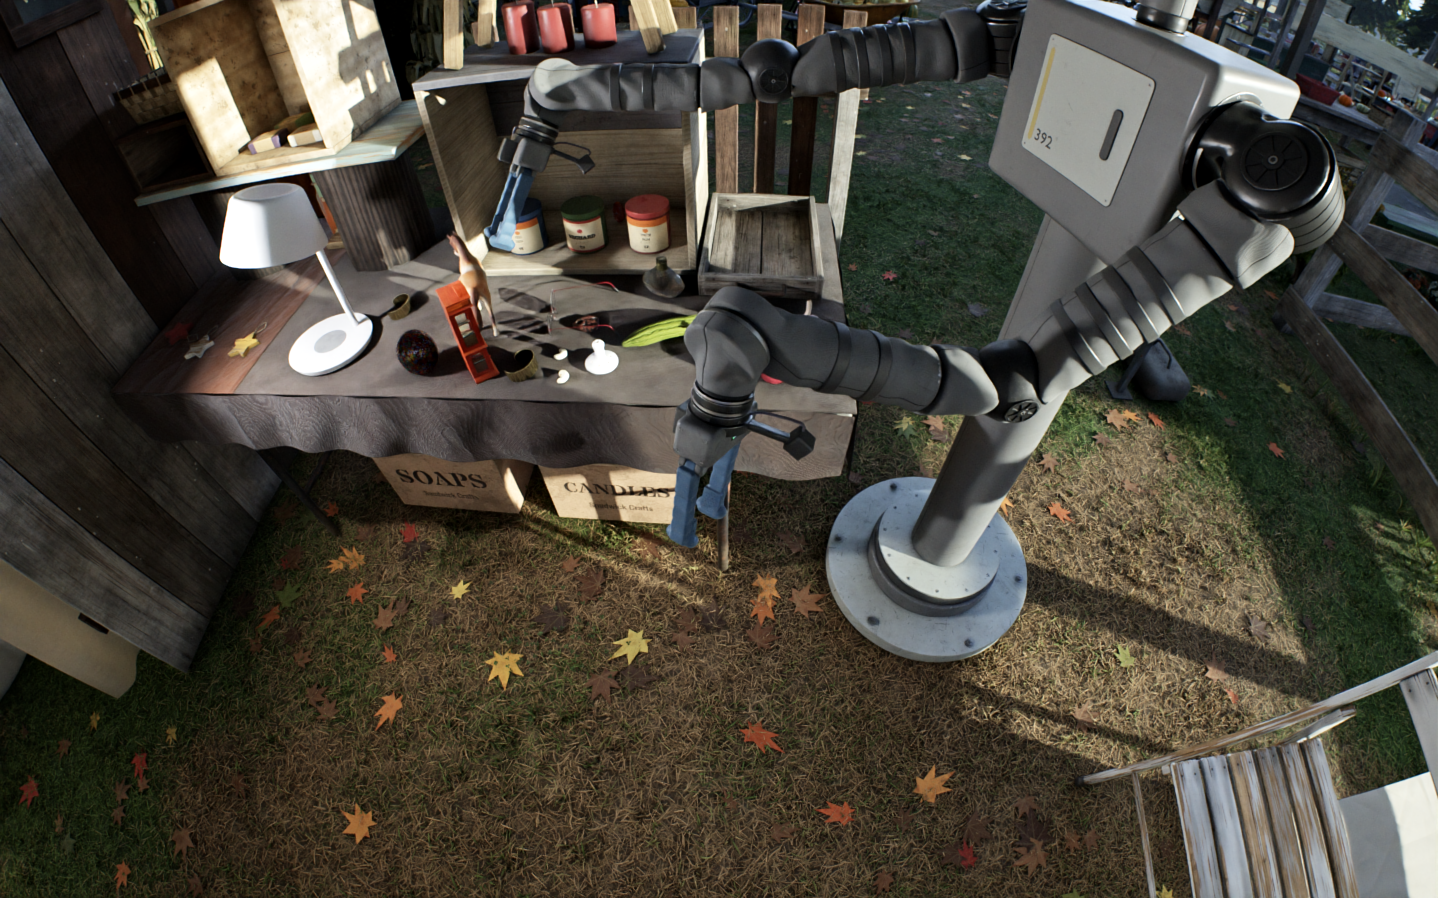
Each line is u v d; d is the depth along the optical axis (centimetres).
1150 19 48.3
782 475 105.6
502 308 113.9
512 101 115.2
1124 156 54.1
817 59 73.7
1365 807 75.7
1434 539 134.7
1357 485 162.6
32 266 80.2
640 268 118.8
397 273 124.9
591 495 153.6
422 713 126.4
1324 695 116.8
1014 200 287.6
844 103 133.0
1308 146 35.9
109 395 104.6
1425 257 179.7
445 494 159.6
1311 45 445.6
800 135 148.4
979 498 113.1
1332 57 436.7
